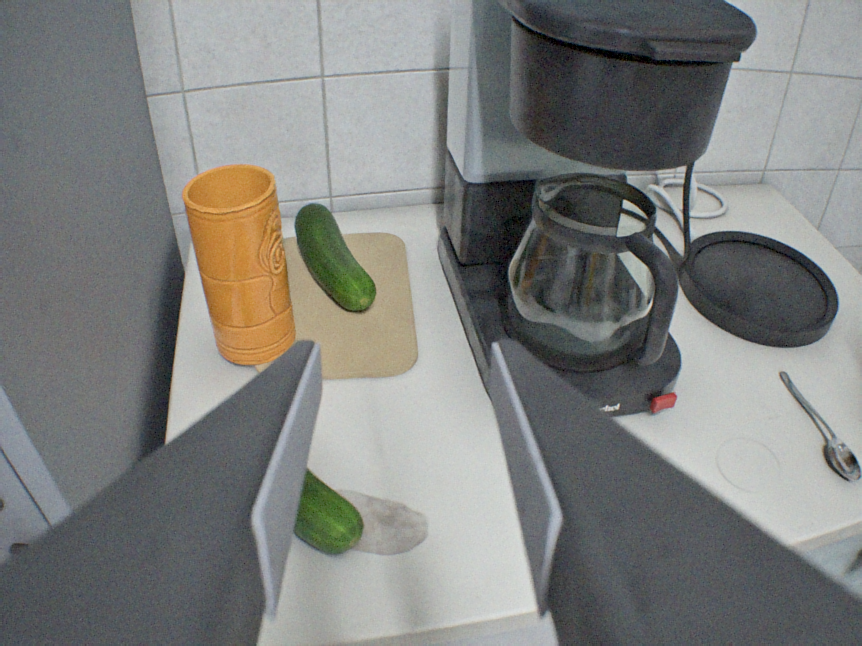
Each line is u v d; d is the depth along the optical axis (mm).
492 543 475
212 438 96
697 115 403
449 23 684
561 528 80
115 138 544
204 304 676
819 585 61
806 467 518
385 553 469
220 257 525
